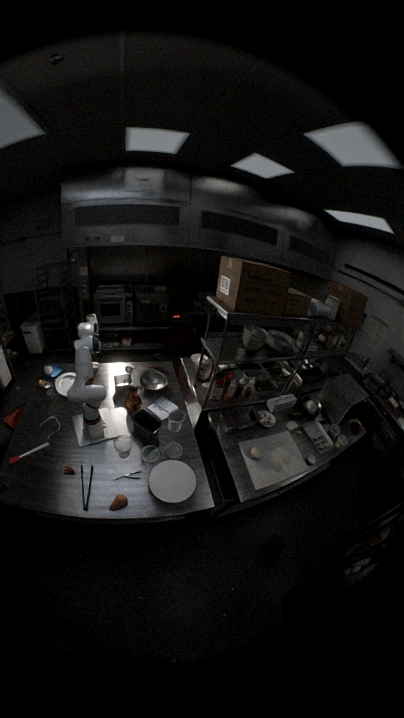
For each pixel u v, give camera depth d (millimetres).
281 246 2230
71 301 3818
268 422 1280
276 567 693
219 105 470
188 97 455
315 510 1056
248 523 1213
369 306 1687
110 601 645
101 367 1999
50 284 3584
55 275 3499
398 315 1052
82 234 2117
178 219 2075
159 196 1915
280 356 1277
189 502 889
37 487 913
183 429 1361
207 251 3425
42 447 1161
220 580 760
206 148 1154
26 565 801
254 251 2301
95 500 899
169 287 3682
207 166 1607
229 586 680
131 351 3876
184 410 1522
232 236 2197
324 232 1990
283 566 670
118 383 1788
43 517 1218
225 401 1537
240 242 2239
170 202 1961
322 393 1311
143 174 1742
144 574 903
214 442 1784
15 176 1499
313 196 1325
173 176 1765
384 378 1286
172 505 880
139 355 3760
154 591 748
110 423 1396
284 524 1075
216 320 3376
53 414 1443
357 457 1349
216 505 1272
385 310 1329
